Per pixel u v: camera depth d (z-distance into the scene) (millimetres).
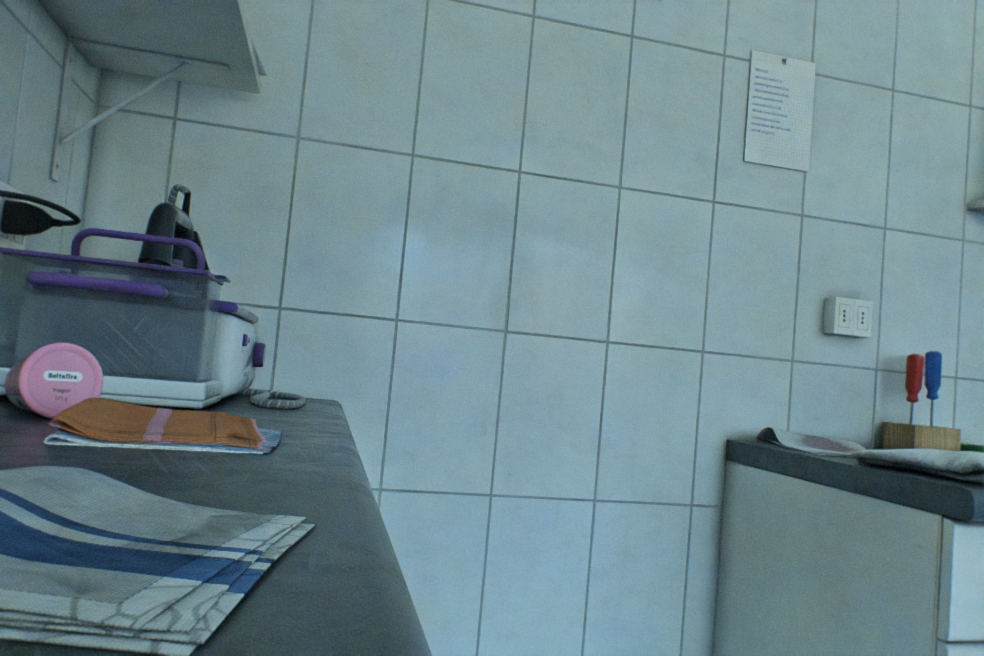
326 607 208
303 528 293
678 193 1448
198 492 355
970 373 1594
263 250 1262
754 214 1486
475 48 1363
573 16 1410
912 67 1588
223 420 592
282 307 1267
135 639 172
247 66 1105
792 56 1520
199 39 1023
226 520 284
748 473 1369
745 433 1463
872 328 1541
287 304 1268
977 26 1633
